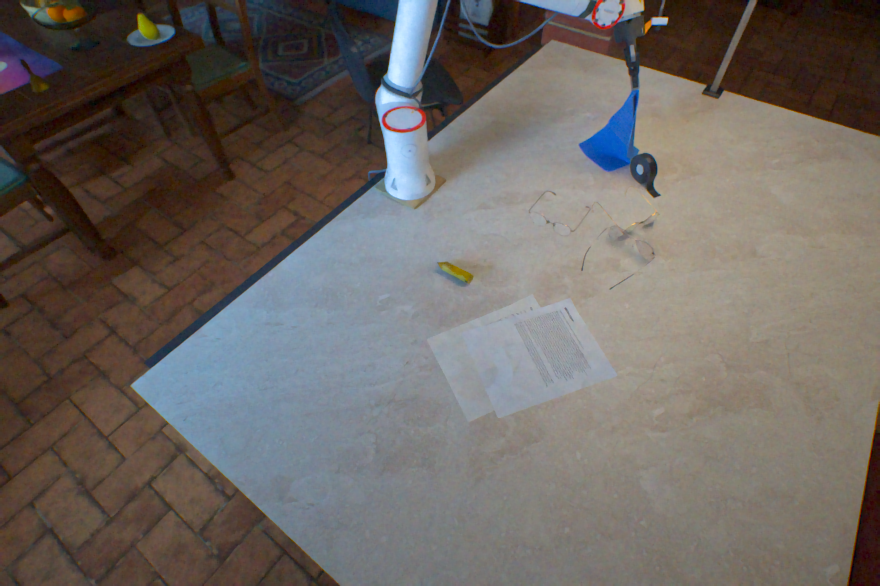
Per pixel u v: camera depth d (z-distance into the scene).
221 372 1.035
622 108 1.302
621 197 1.366
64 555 1.510
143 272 2.234
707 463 0.903
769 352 1.048
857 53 3.427
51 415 1.802
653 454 0.914
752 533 0.828
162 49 1.971
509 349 1.060
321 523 0.847
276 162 2.734
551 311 1.122
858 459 0.904
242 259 2.277
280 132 2.916
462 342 1.074
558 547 0.819
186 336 1.097
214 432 0.952
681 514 0.849
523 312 1.122
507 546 0.821
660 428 0.946
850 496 0.863
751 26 3.710
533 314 1.117
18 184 1.961
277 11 3.975
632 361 1.039
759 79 3.227
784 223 1.293
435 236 1.280
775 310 1.117
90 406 1.822
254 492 0.881
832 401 0.976
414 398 0.992
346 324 1.108
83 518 1.577
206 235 2.380
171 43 2.003
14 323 2.064
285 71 3.360
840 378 1.008
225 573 1.474
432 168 1.458
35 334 2.028
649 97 1.687
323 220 1.328
